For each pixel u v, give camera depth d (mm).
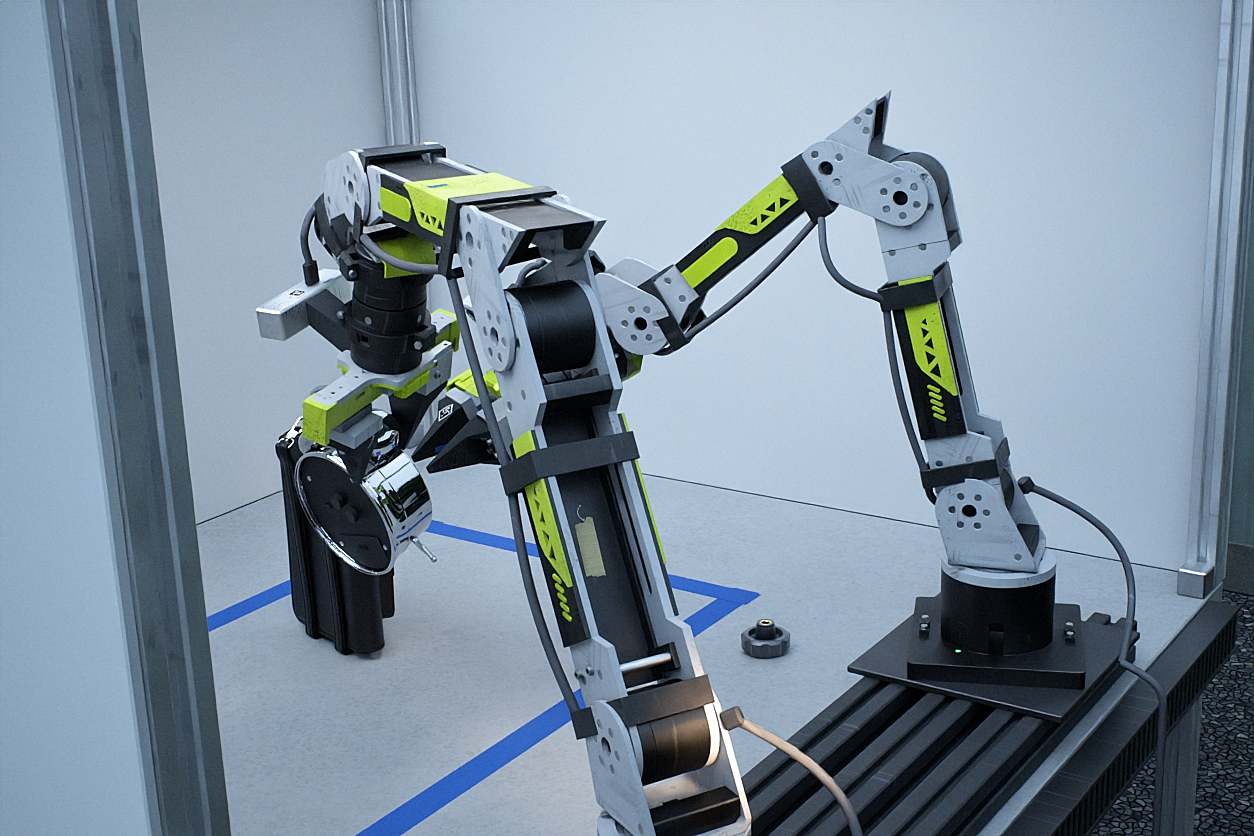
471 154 2122
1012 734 1337
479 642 1637
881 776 1281
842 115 1824
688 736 1035
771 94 1865
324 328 1362
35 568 576
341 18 2062
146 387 558
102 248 530
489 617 1694
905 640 1496
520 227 1050
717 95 1903
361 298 1311
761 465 1998
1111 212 1687
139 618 563
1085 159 1688
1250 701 3440
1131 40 1633
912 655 1431
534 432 1065
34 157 521
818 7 1807
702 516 1948
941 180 1373
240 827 1322
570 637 1064
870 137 1358
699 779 1081
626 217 2015
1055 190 1713
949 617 1445
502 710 1498
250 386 2020
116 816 587
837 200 1375
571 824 1309
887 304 1378
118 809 585
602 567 1094
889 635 1507
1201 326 1636
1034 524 1462
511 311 1067
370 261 1290
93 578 559
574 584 1049
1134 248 1683
